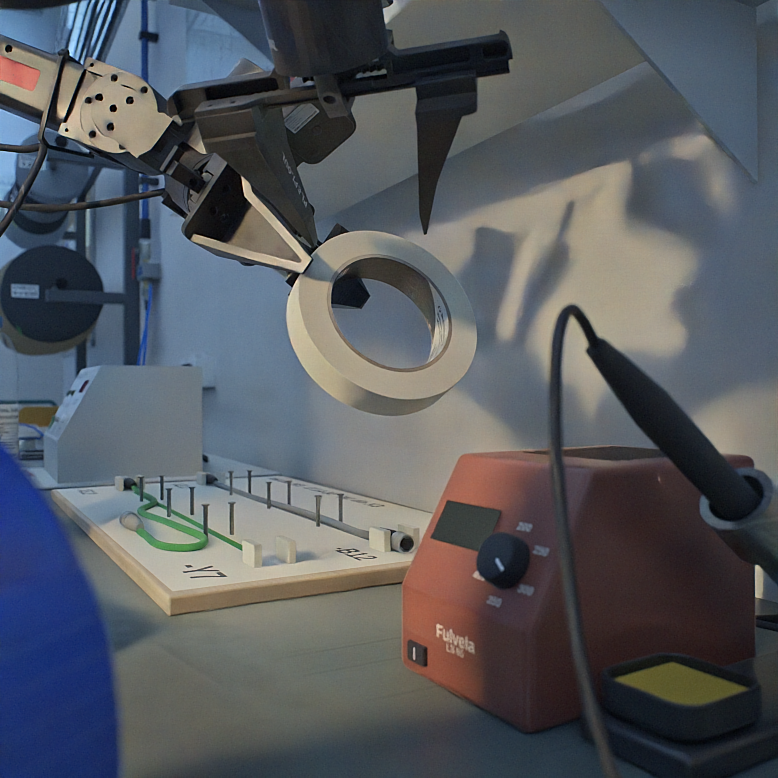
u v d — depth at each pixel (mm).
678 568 341
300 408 1239
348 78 387
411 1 484
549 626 301
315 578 503
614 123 633
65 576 137
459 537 353
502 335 768
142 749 289
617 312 631
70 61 584
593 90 655
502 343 768
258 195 474
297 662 380
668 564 338
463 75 377
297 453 1251
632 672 304
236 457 1539
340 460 1105
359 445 1051
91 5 4149
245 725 309
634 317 615
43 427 2900
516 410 748
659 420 274
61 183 2330
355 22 356
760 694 278
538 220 719
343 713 320
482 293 797
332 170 853
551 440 228
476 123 705
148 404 1187
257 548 529
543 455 373
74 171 2347
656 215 595
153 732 303
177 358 1979
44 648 127
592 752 284
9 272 2234
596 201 652
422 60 384
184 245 1911
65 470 1132
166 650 399
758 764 272
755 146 492
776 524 297
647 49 449
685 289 571
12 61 587
